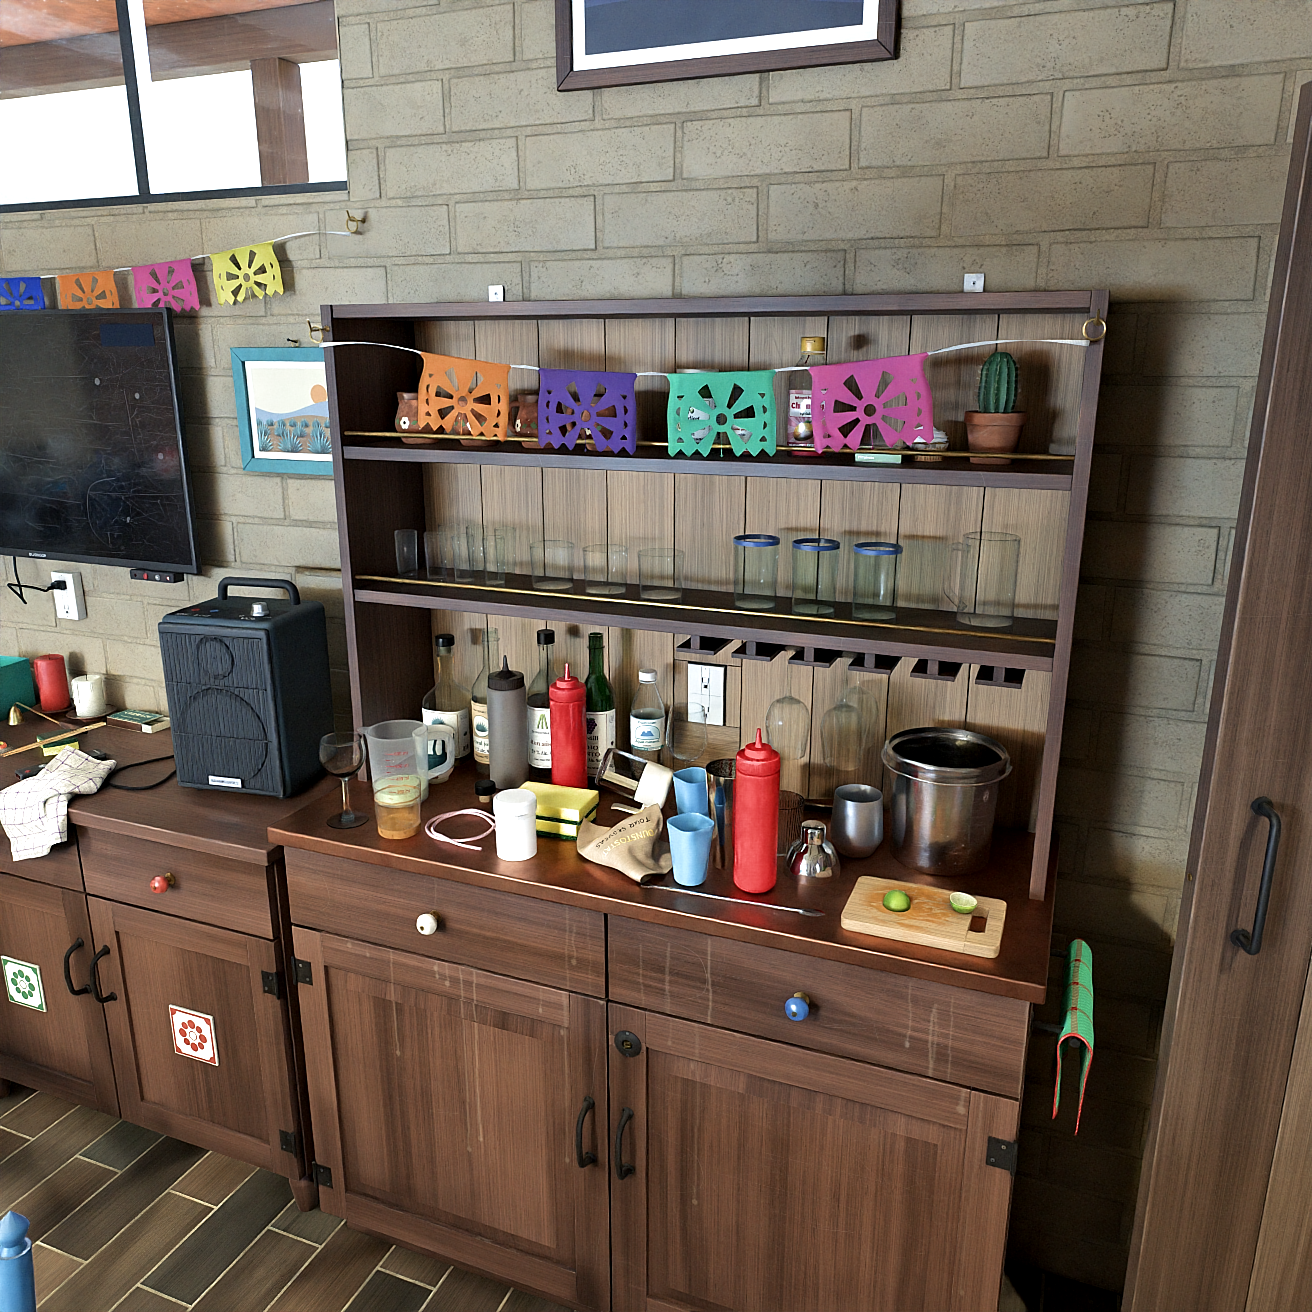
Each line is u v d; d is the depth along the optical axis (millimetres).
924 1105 1535
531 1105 1823
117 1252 2120
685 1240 1769
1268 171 1504
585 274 1919
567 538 2047
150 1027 2204
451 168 1966
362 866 1831
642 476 1957
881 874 1702
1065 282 1634
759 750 1587
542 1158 1844
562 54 1817
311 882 1886
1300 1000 1519
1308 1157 1585
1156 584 1694
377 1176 2015
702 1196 1732
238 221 2170
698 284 1846
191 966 2107
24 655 2741
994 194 1641
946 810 1659
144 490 2339
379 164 2022
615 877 1692
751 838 1608
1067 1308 1996
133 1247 2132
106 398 2314
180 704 2100
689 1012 1650
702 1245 1758
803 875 1667
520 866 1728
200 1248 2130
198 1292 2030
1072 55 1556
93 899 2157
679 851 1643
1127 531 1688
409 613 2143
